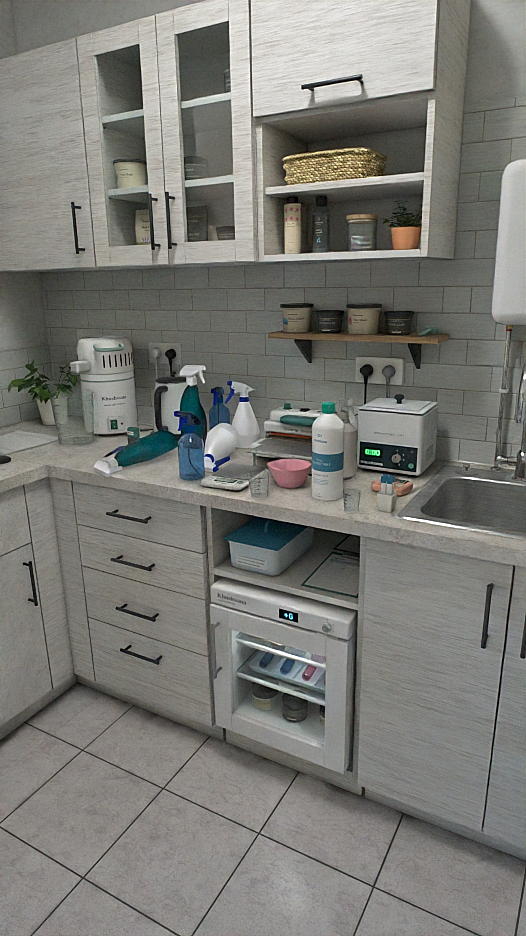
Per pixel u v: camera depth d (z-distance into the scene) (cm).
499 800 147.9
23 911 145.6
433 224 150.6
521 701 138.3
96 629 206.6
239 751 195.4
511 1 151.6
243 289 209.2
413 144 170.4
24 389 253.5
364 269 187.1
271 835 165.2
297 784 182.1
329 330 187.2
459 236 171.5
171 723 208.4
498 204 164.6
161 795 178.9
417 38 135.9
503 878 151.7
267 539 172.7
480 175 164.8
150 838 164.9
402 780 160.6
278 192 164.7
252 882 152.2
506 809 147.6
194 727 205.2
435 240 154.0
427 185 144.9
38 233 206.4
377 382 190.0
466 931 139.4
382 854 159.0
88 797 178.5
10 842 164.1
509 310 151.6
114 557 192.5
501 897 147.0
